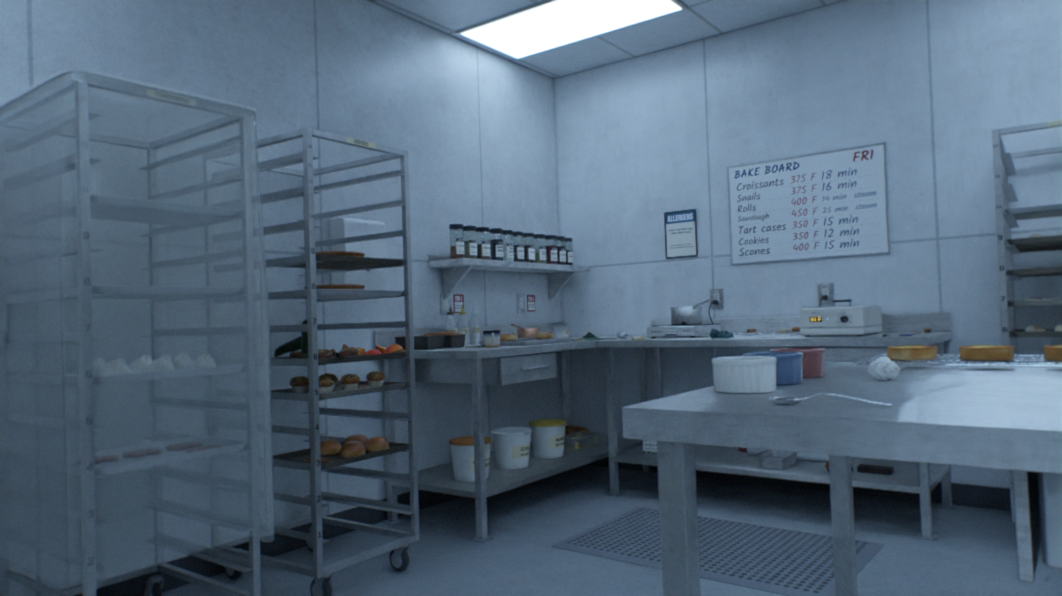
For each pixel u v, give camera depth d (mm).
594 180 5082
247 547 3210
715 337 3911
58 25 2709
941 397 964
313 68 3604
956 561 2966
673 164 4731
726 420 882
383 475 3157
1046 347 1294
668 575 961
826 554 3056
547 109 5204
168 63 3028
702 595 2685
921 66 3895
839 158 4125
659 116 4790
